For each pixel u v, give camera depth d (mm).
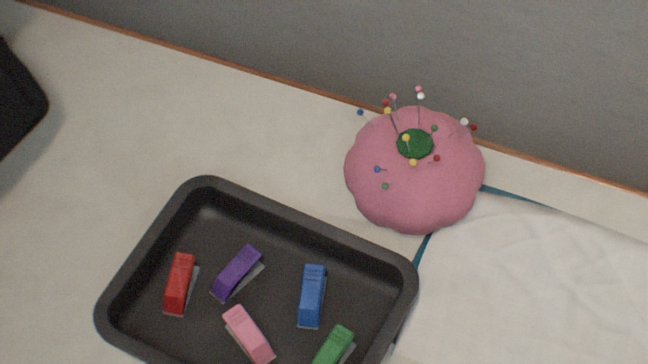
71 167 557
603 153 719
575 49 650
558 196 546
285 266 520
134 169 556
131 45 602
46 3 831
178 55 598
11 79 522
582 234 531
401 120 522
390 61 728
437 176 506
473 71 703
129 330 501
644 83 650
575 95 683
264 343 487
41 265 525
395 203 509
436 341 500
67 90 585
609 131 698
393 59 725
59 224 538
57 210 542
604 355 495
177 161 559
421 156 510
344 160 558
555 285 516
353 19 707
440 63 709
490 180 551
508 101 714
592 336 501
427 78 727
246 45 776
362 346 496
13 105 514
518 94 704
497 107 723
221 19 762
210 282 516
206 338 499
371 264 507
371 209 514
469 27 671
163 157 560
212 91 584
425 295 511
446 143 515
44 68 594
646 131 684
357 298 510
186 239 528
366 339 498
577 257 524
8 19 615
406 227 513
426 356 496
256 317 505
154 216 540
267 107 578
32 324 507
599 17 621
